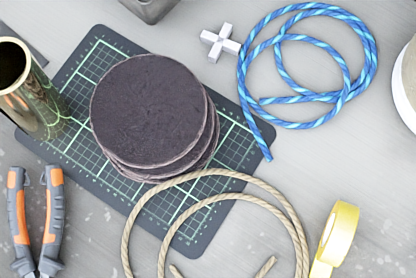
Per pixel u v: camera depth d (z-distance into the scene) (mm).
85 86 660
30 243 606
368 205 621
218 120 621
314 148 640
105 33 681
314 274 597
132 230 611
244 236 610
